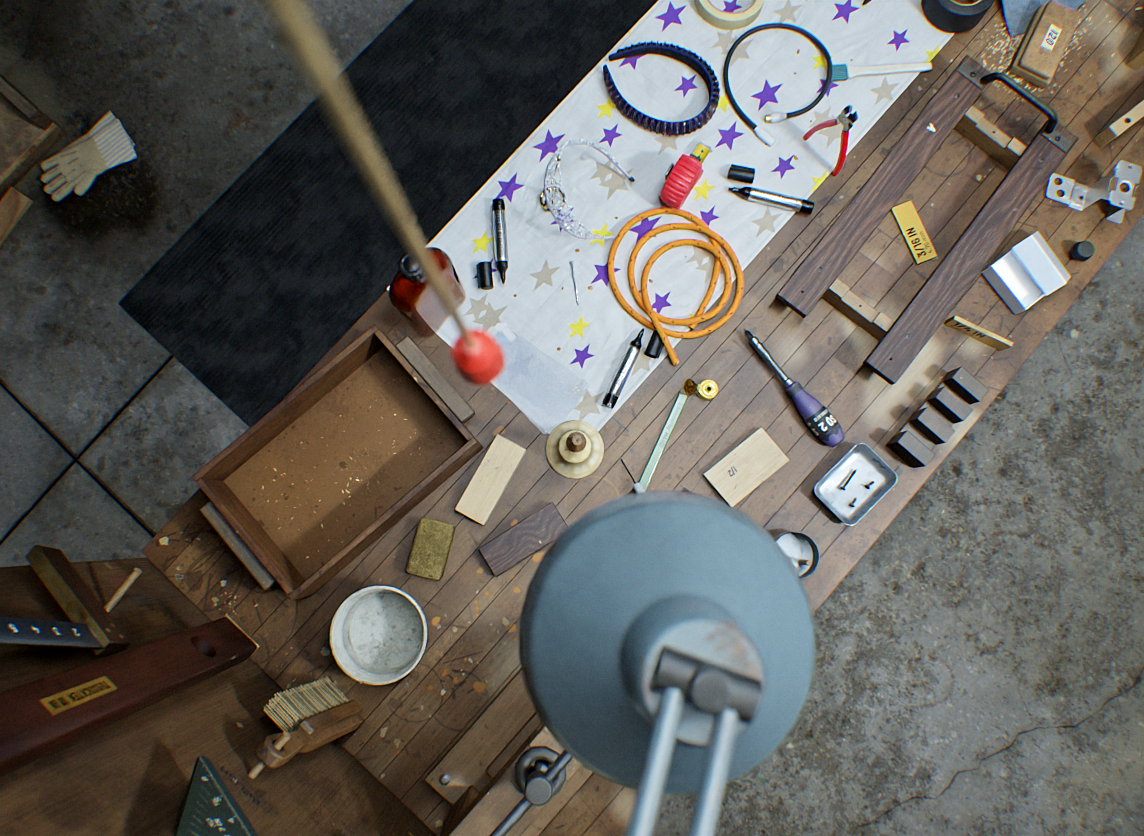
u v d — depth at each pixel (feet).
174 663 2.731
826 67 4.094
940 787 6.474
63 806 2.119
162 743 2.705
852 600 6.642
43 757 2.214
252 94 7.151
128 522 6.747
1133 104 4.069
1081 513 6.706
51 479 6.789
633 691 1.156
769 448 3.846
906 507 6.721
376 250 6.984
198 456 6.803
